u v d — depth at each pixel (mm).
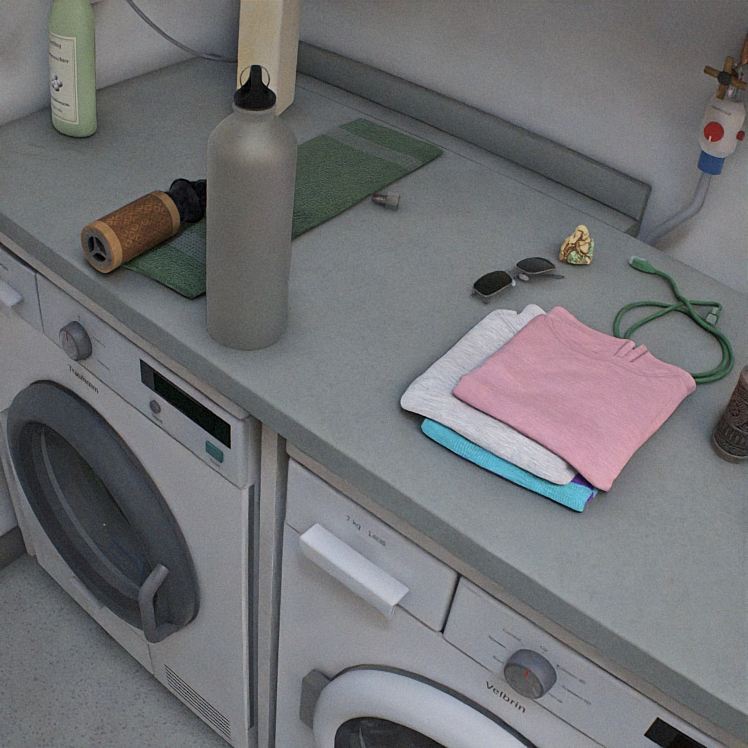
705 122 990
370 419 824
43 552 1631
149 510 1119
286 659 1126
